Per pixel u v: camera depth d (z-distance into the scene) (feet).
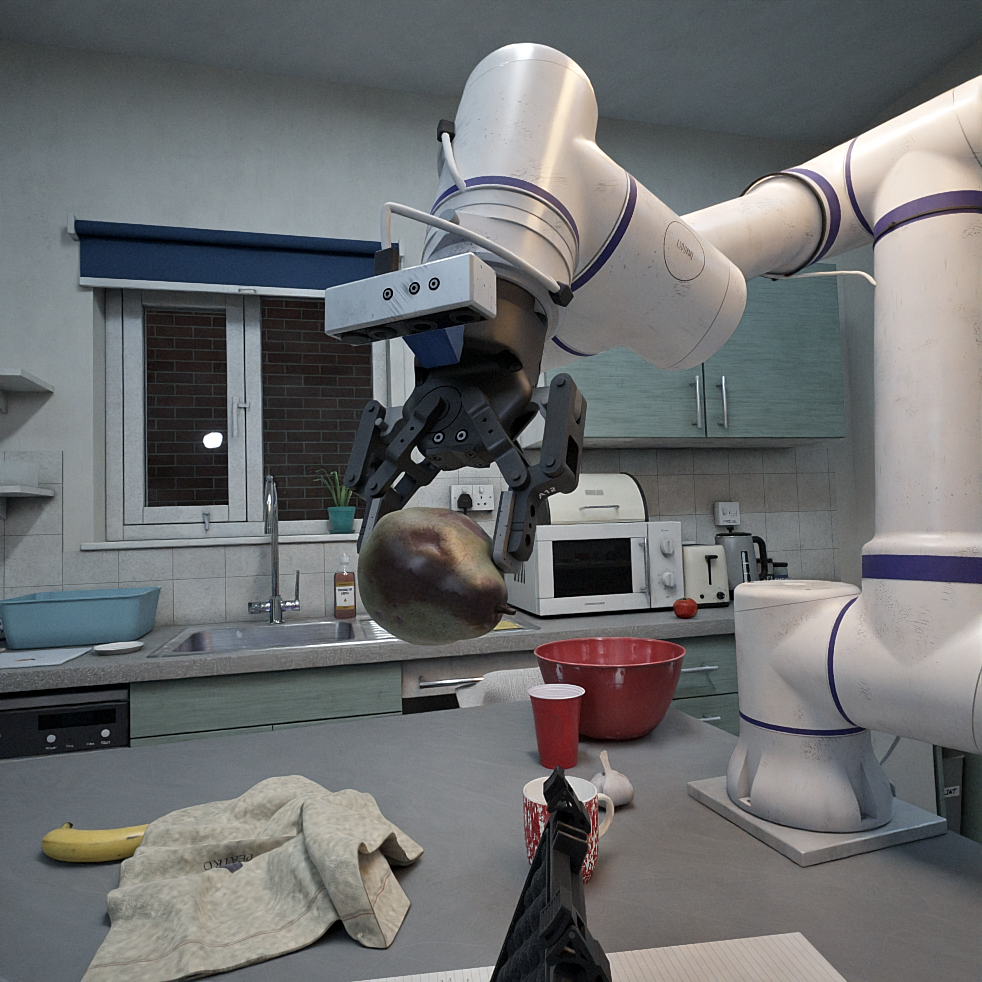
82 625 5.616
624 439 7.137
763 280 7.498
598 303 1.592
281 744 4.074
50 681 4.647
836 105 8.144
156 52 6.881
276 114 7.246
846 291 8.917
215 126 7.082
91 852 2.624
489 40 6.863
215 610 6.795
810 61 7.337
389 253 1.125
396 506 1.270
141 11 6.337
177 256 6.860
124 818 3.078
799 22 6.751
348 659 5.149
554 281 1.274
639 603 6.482
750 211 2.542
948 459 2.358
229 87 7.140
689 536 8.164
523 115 1.366
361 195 7.426
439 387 1.282
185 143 6.998
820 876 2.396
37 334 6.559
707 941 2.049
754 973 1.897
